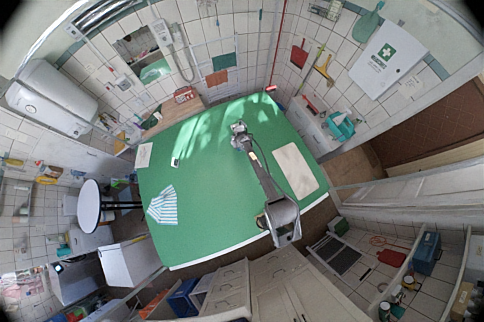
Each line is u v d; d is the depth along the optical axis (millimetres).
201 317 494
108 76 505
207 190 839
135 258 712
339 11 325
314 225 1467
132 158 1318
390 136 1343
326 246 1153
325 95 974
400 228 573
